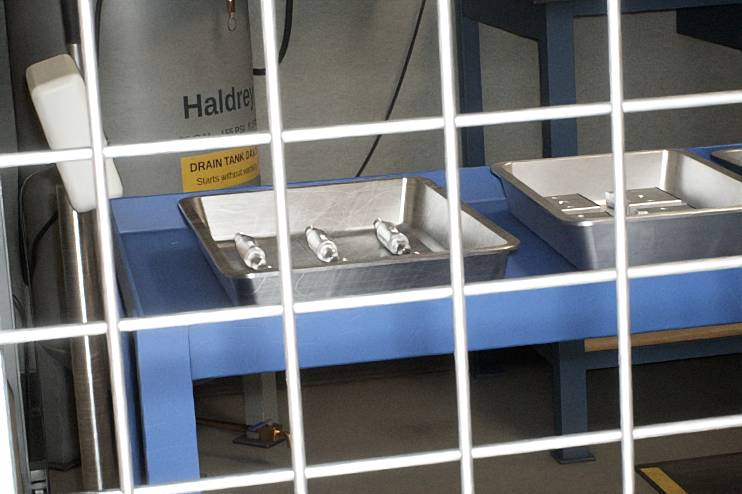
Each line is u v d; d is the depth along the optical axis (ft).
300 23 13.408
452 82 1.787
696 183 6.001
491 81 13.760
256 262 5.455
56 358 12.045
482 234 5.221
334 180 6.325
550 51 11.349
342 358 4.676
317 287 4.869
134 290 4.882
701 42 14.016
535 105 13.859
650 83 13.999
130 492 1.800
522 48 13.758
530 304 4.736
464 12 13.288
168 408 4.608
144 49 11.304
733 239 5.298
